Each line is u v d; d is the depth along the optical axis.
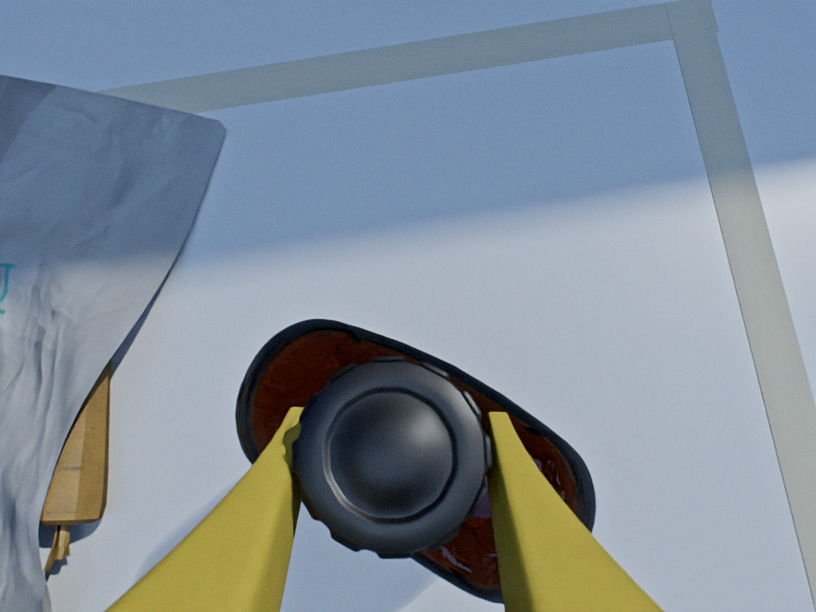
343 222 0.341
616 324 0.321
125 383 0.329
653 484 0.304
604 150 0.341
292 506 0.111
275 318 0.331
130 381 0.329
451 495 0.104
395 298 0.330
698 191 0.333
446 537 0.104
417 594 0.300
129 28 0.373
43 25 0.377
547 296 0.326
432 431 0.106
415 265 0.333
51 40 0.374
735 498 0.301
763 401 0.309
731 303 0.320
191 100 0.361
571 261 0.329
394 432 0.105
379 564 0.303
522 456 0.114
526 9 0.361
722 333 0.317
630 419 0.311
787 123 0.338
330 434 0.107
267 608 0.091
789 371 0.311
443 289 0.330
